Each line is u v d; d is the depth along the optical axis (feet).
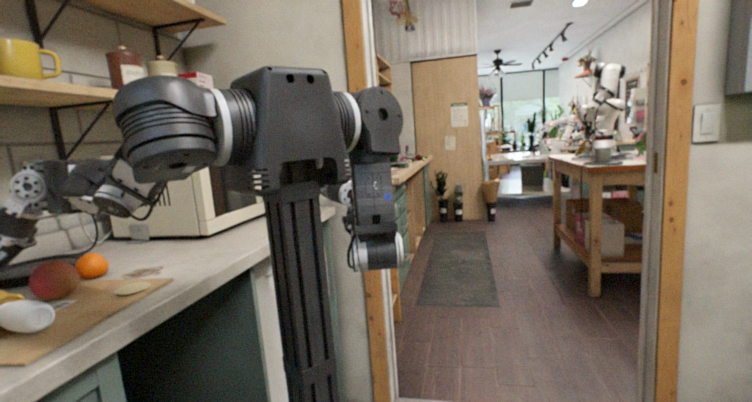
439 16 16.053
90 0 3.848
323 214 4.659
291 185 1.807
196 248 3.339
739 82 3.799
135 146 1.409
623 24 22.563
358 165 2.059
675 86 4.066
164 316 2.177
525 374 6.089
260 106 1.605
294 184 1.817
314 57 4.906
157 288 2.376
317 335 1.969
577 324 7.494
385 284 5.374
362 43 4.700
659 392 4.636
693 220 4.287
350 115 1.922
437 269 11.172
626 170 7.925
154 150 1.386
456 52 16.152
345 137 1.937
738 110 4.025
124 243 3.754
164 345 3.585
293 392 2.046
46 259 3.114
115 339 1.870
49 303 2.236
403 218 9.451
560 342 6.916
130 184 1.786
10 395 1.445
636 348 6.553
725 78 4.002
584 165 8.373
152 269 2.805
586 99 29.888
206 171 3.607
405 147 15.723
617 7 20.453
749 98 3.987
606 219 9.176
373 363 5.413
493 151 25.054
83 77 3.866
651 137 4.421
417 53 16.481
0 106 3.173
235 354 3.424
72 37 3.773
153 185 1.741
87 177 2.013
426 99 16.803
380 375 5.422
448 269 11.101
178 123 1.429
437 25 16.131
